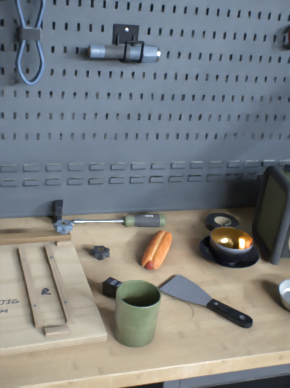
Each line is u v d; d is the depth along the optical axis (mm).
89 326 1002
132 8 1176
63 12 1140
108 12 1165
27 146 1258
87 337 978
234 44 1282
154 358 974
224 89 1331
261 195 1339
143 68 1247
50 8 1129
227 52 1286
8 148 1248
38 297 1058
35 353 952
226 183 1467
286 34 1307
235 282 1206
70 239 1225
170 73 1271
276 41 1308
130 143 1329
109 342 997
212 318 1089
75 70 1287
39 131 1249
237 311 1097
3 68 1238
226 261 1243
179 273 1212
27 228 1304
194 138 1373
